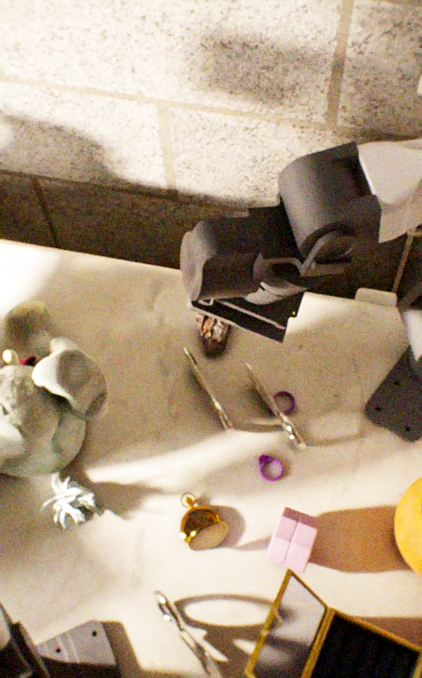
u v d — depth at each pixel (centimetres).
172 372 109.8
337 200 69.2
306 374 109.0
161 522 101.6
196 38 110.0
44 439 90.7
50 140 135.1
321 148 123.2
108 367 110.4
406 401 106.0
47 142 135.7
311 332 111.5
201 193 138.7
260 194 135.6
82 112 127.6
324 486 102.8
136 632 96.5
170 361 110.4
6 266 117.2
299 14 103.2
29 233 161.5
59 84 123.4
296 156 125.8
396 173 69.7
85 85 122.2
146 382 109.3
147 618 97.1
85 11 110.0
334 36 105.0
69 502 100.0
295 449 104.9
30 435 89.2
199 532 95.8
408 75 107.8
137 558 100.0
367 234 71.2
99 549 100.5
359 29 103.1
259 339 111.3
